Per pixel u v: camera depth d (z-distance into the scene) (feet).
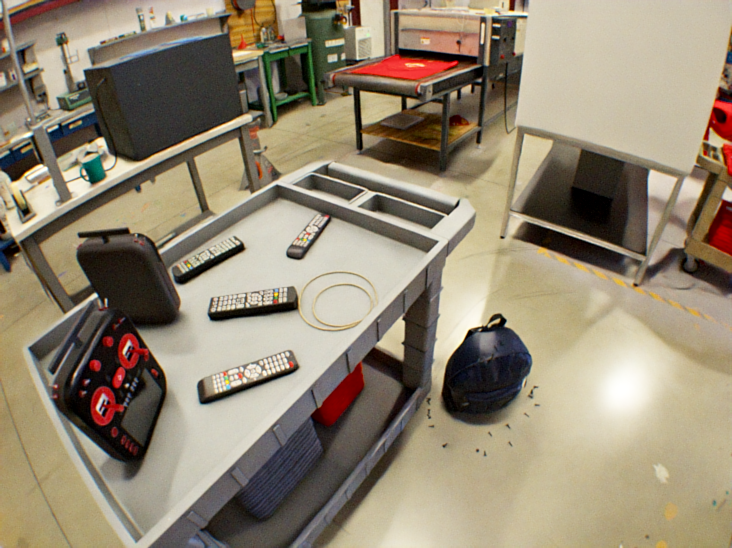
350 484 3.356
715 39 3.605
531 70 5.539
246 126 5.609
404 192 3.857
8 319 6.191
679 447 4.059
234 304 2.728
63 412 1.384
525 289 6.632
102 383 1.585
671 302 6.171
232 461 1.717
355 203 3.639
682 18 3.748
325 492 3.419
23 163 8.451
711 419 4.272
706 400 4.528
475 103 15.608
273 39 13.979
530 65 5.500
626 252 6.349
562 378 5.153
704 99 4.178
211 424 2.060
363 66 9.842
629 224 6.876
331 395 3.724
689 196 9.394
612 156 5.592
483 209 8.737
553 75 5.385
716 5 3.313
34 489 3.620
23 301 6.640
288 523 3.164
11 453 3.956
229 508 3.246
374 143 12.008
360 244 3.389
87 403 1.453
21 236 3.297
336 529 3.726
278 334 2.609
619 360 5.301
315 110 15.228
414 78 8.222
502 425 4.665
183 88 4.502
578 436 4.429
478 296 6.543
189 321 2.709
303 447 3.262
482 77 9.949
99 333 1.619
